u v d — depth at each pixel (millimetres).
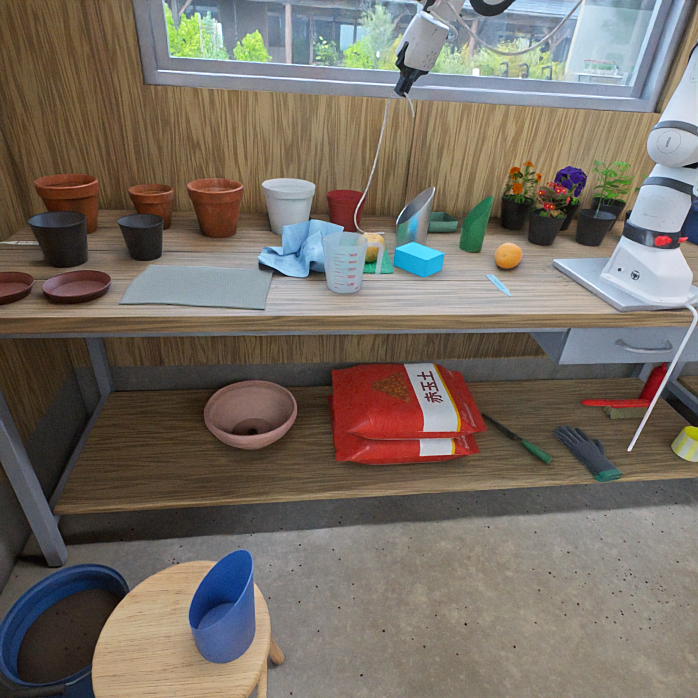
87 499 1363
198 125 1402
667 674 1237
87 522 1514
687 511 1697
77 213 1141
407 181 1565
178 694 752
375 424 1432
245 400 1686
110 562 1405
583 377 2128
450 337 1922
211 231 1321
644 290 1125
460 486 1487
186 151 1436
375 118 1451
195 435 1606
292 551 1471
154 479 1438
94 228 1313
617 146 1588
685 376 2098
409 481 1492
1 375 1326
